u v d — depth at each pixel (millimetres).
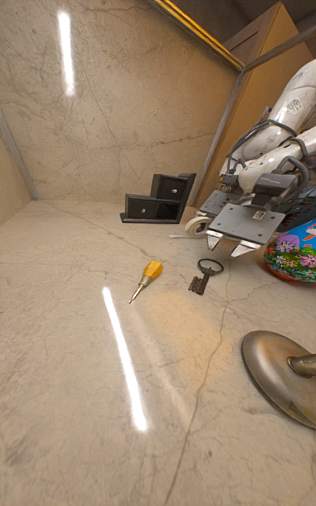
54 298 178
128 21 395
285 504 79
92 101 474
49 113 456
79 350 131
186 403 110
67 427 92
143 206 470
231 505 77
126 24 397
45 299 175
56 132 492
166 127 612
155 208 487
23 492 72
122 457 85
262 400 117
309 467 91
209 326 172
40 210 479
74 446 86
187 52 481
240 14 972
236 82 591
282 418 109
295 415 102
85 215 496
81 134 521
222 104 634
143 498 75
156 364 130
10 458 80
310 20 930
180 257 316
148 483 79
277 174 186
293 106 276
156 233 431
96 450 86
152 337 151
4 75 379
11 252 250
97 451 86
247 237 238
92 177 635
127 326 158
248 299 224
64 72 413
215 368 133
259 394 120
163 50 457
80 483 76
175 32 441
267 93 957
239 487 82
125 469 82
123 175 682
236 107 936
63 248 285
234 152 363
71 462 82
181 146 693
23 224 361
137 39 422
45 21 350
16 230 327
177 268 275
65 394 105
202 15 905
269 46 780
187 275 259
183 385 119
